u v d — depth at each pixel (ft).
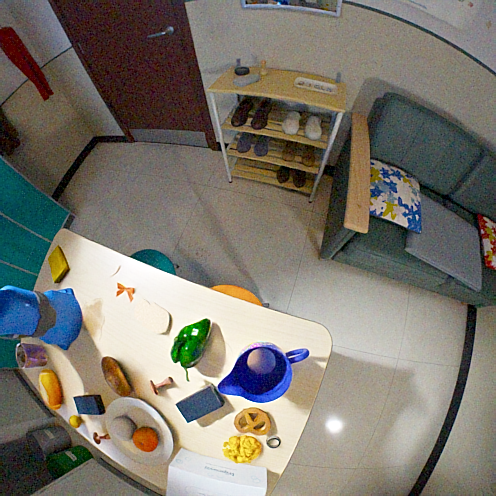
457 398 2.415
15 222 2.903
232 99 3.566
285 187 4.650
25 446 1.562
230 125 3.242
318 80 2.497
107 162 5.509
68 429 2.742
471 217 2.638
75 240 1.730
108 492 1.608
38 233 3.672
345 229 2.408
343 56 2.092
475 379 2.199
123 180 5.122
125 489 1.914
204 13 1.870
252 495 0.732
